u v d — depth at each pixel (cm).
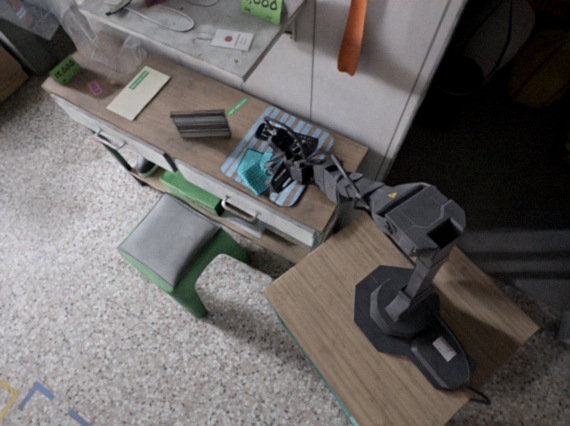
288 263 168.2
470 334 84.6
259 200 100.4
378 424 77.9
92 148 200.1
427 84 76.2
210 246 131.8
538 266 162.8
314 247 115.4
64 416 145.8
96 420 144.7
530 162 184.9
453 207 51.5
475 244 168.2
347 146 105.2
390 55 75.4
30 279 170.2
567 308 154.8
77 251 175.1
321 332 86.1
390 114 90.3
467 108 200.7
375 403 79.5
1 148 202.7
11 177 194.4
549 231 169.3
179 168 114.1
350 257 93.5
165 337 156.8
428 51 70.0
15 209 186.2
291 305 89.1
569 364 145.9
